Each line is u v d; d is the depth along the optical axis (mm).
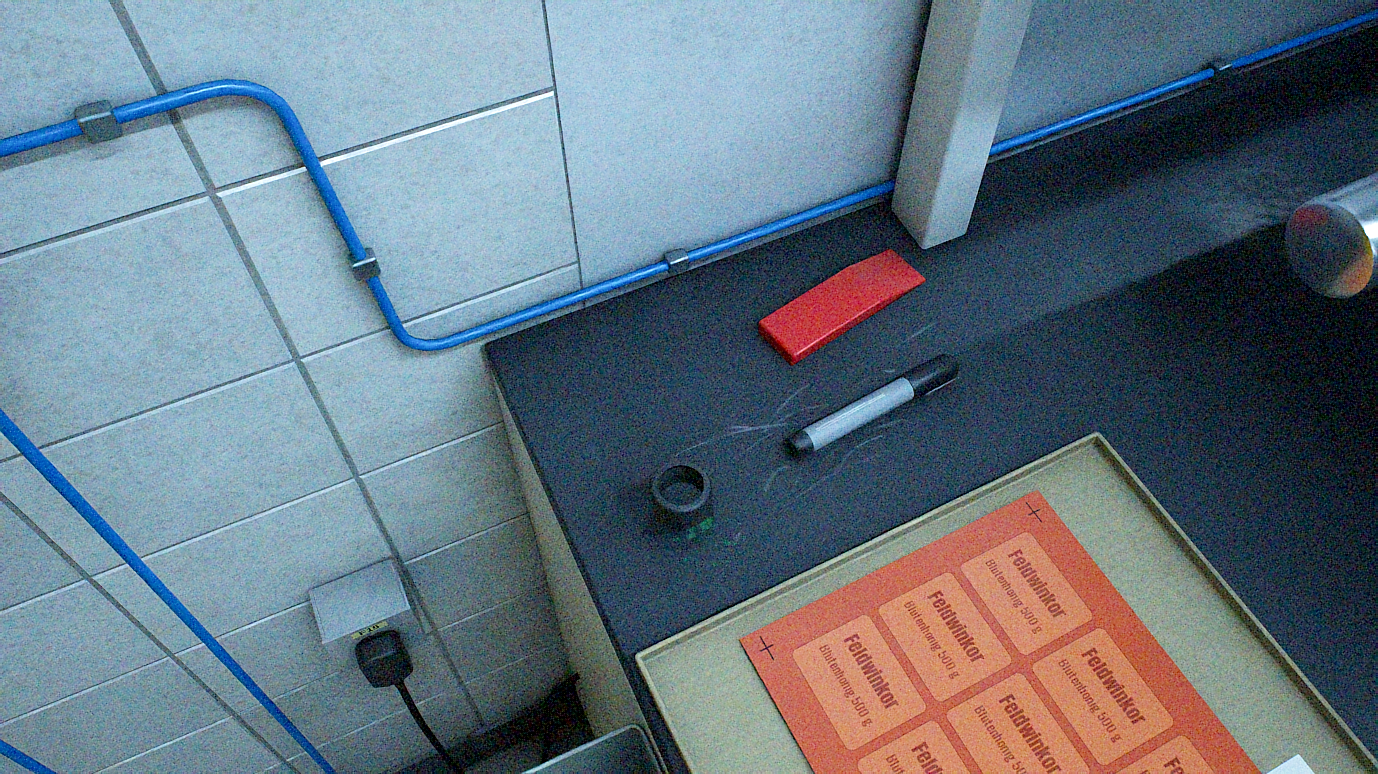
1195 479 728
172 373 688
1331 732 630
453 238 704
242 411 742
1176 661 654
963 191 802
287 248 652
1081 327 800
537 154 681
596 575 689
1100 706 636
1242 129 917
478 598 1095
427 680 1189
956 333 797
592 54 641
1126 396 765
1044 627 663
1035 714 633
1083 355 785
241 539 851
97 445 707
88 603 829
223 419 740
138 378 679
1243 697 642
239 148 586
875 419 755
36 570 774
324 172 612
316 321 708
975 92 720
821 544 701
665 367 780
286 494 832
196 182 590
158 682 956
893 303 812
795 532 706
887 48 746
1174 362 782
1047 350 788
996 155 899
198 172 588
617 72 660
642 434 748
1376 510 715
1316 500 719
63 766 995
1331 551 698
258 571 894
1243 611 663
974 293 818
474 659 1200
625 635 667
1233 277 826
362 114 603
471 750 1392
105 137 533
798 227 857
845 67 742
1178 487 724
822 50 721
